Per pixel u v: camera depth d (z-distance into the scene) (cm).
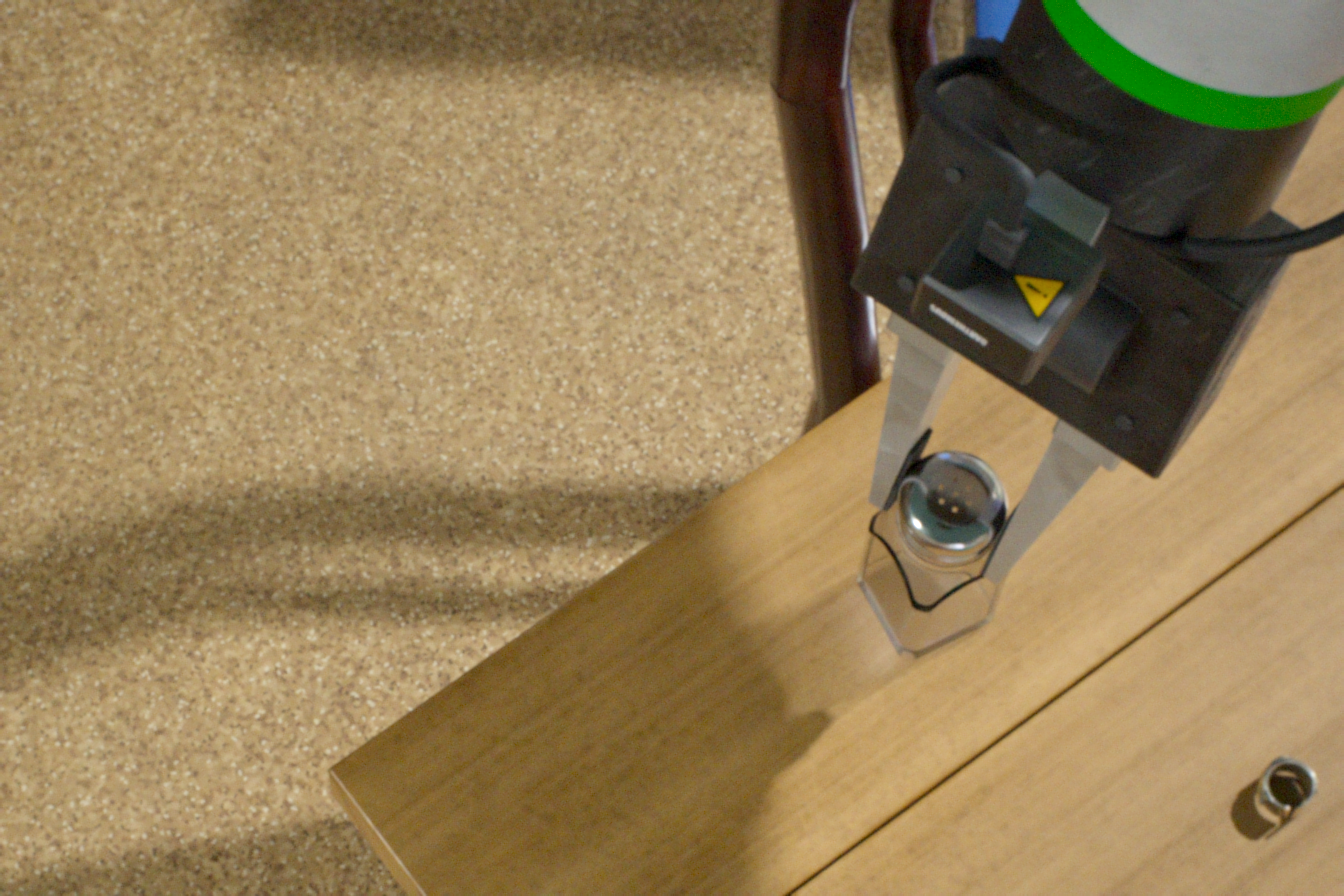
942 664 138.4
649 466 222.0
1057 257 110.1
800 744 137.4
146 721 216.9
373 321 225.0
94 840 214.6
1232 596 139.3
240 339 224.6
